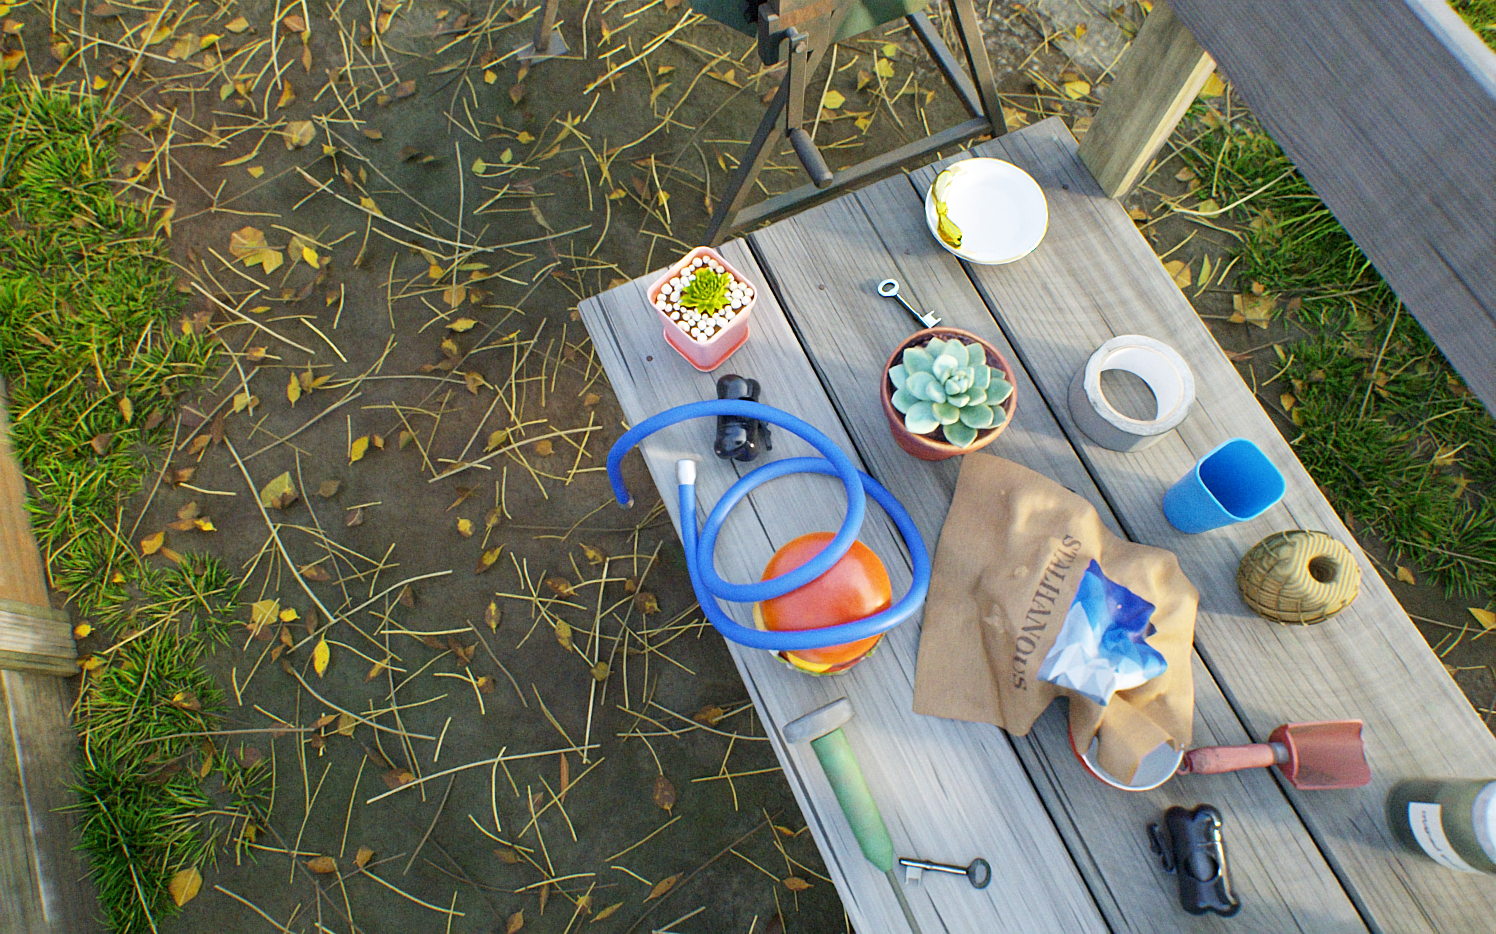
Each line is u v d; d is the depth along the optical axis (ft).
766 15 3.841
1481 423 5.722
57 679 5.183
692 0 3.936
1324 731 2.524
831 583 2.384
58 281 6.105
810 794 2.525
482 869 4.924
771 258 3.080
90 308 6.004
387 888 4.895
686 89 6.614
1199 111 6.500
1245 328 5.964
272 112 6.568
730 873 4.913
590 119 6.531
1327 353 5.862
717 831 4.982
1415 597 5.384
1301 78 2.142
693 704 5.203
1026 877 2.454
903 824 2.499
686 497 2.750
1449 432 5.715
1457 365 2.071
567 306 6.039
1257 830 2.490
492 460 5.689
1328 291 5.946
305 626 5.333
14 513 5.424
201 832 4.973
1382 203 2.078
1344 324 5.971
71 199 6.274
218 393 5.847
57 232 6.134
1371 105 2.005
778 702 2.607
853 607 2.373
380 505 5.597
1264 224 6.211
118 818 4.885
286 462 5.691
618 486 3.193
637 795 5.044
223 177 6.387
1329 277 6.036
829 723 2.387
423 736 5.101
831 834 2.491
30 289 5.939
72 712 5.187
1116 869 2.459
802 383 2.929
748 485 2.771
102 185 6.354
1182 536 2.760
